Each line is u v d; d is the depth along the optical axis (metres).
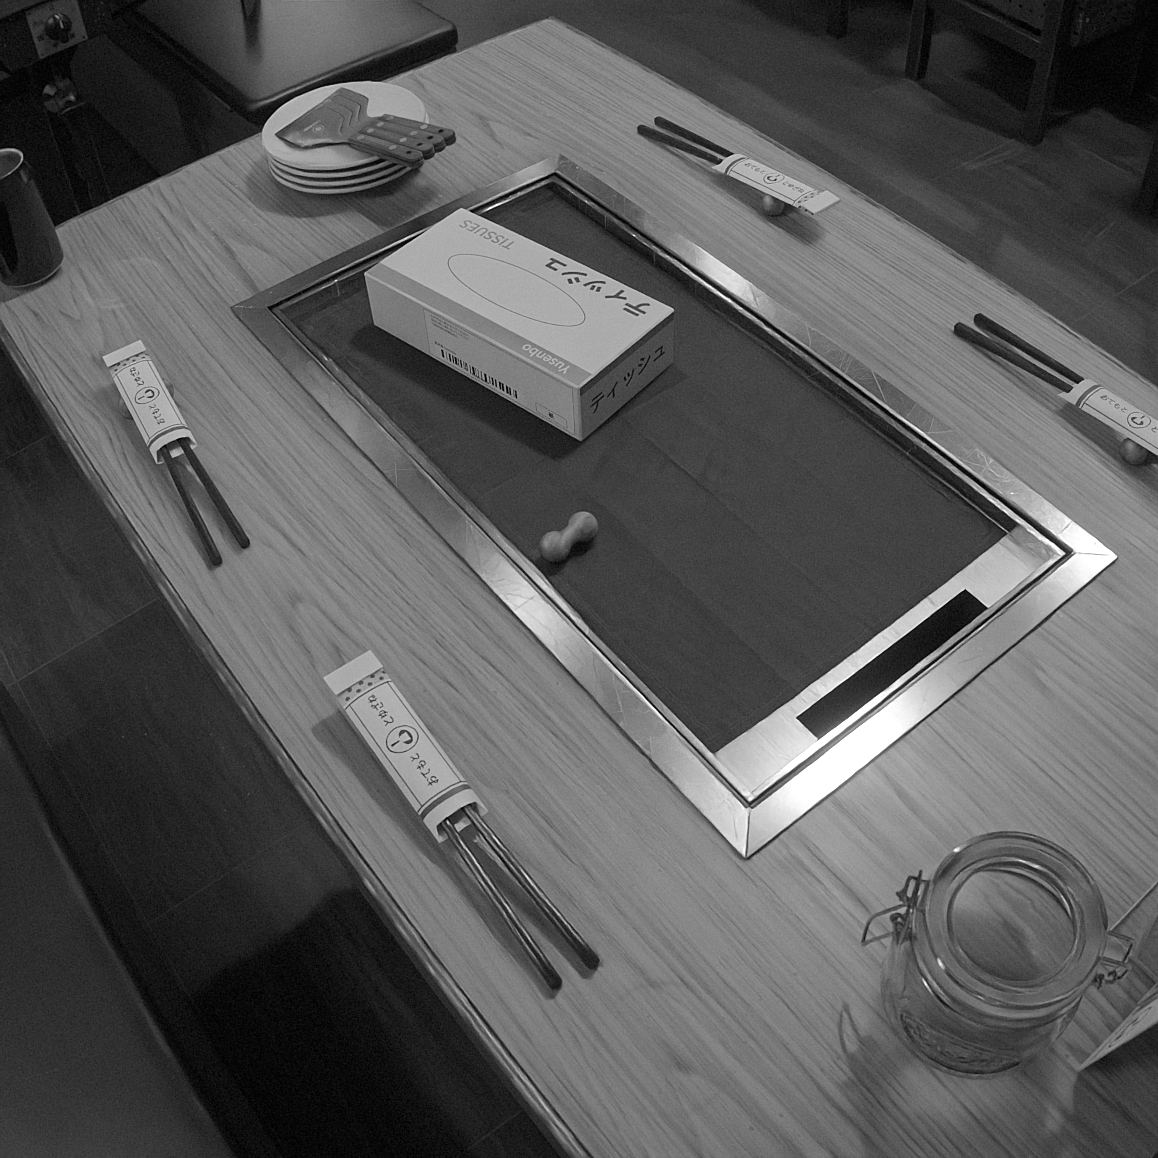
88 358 1.016
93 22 1.686
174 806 1.545
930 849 0.707
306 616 0.833
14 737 1.124
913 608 0.834
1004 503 0.873
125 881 1.480
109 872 1.428
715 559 0.867
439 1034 1.352
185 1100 0.894
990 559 0.858
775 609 0.837
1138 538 0.847
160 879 1.481
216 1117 0.890
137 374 0.956
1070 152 2.412
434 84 1.274
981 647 0.791
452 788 0.721
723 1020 0.650
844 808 0.727
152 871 1.488
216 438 0.945
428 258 1.005
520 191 1.133
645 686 0.786
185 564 0.866
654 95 1.240
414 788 0.723
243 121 1.881
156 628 1.726
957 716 0.763
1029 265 2.169
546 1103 0.626
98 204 1.983
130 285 1.078
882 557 0.862
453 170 1.164
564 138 1.192
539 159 1.169
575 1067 0.637
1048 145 2.429
